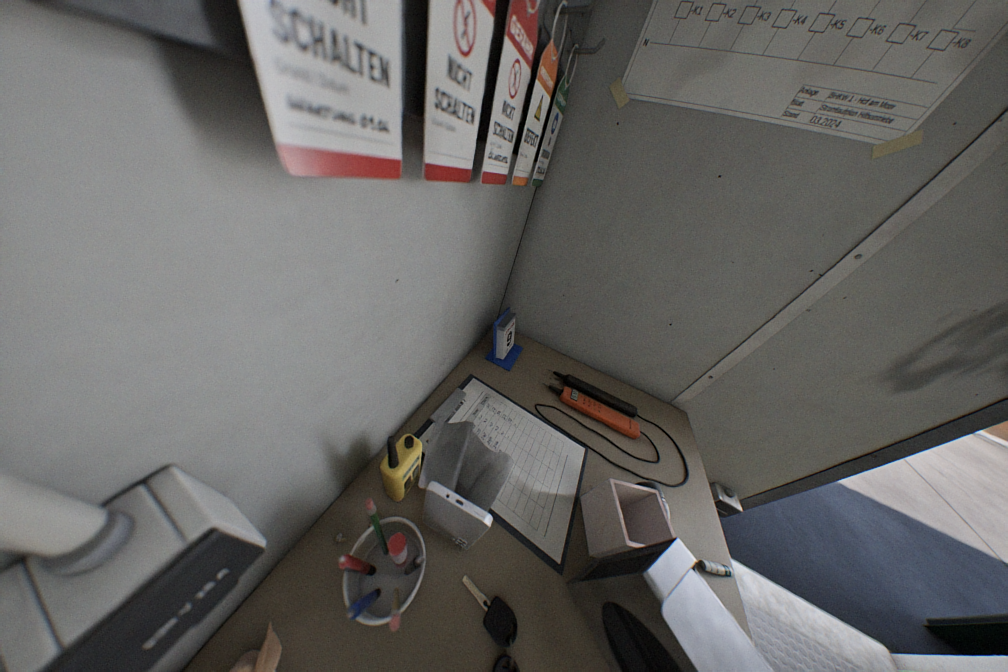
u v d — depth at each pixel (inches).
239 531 5.45
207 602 5.16
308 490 10.82
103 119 2.99
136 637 3.99
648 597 8.02
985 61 9.60
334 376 9.17
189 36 2.86
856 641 32.79
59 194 2.94
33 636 3.25
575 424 20.90
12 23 2.23
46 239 2.99
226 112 3.94
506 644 10.10
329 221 6.40
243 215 4.76
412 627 10.28
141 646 4.14
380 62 4.53
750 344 19.62
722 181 15.95
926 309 14.14
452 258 13.47
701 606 7.96
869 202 13.35
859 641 32.83
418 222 9.61
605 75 16.09
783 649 31.13
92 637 3.39
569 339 27.91
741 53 13.00
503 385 22.88
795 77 12.53
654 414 23.77
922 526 50.71
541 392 23.13
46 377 3.43
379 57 4.47
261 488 8.27
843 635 33.15
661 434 21.89
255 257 5.26
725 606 12.82
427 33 5.61
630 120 16.63
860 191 13.33
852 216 13.93
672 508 16.67
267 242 5.34
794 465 22.67
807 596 36.57
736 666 6.93
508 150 10.84
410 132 7.40
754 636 31.78
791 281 16.68
